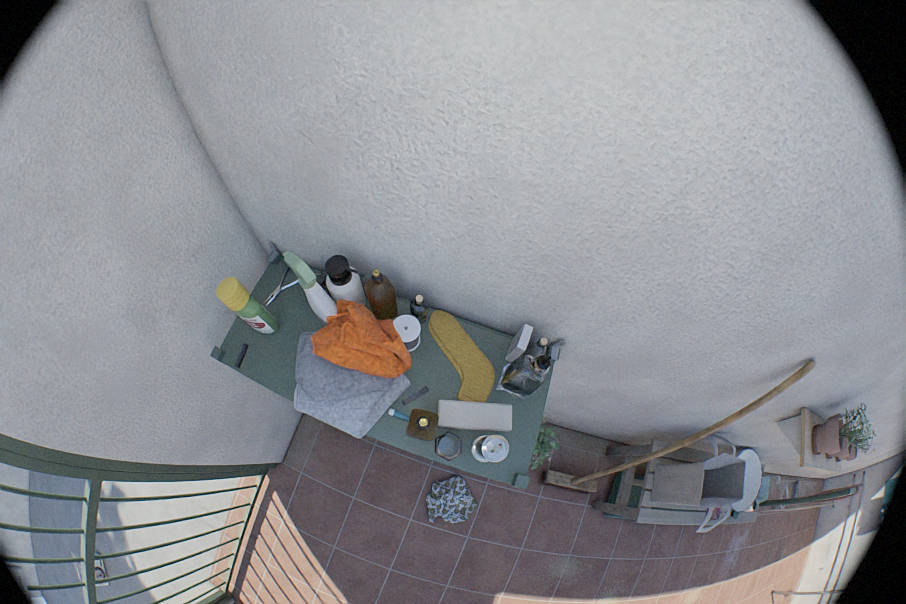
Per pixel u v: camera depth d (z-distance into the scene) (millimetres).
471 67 227
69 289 234
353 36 217
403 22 195
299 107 321
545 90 223
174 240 460
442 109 283
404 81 261
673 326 444
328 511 1217
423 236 505
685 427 879
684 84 145
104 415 337
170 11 141
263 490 1222
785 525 913
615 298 455
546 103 235
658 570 1039
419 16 186
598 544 1164
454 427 575
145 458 458
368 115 315
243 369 629
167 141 341
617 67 169
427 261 569
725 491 719
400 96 280
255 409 971
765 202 177
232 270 678
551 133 264
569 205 339
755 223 206
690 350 478
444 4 169
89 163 200
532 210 371
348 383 576
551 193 334
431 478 1325
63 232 195
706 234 266
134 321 405
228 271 664
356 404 577
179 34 187
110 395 355
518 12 159
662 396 714
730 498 670
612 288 437
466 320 716
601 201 312
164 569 863
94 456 296
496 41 193
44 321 185
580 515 1245
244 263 717
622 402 864
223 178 517
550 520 1239
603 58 168
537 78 214
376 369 580
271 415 1103
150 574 805
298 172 447
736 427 706
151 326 455
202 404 675
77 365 268
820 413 356
